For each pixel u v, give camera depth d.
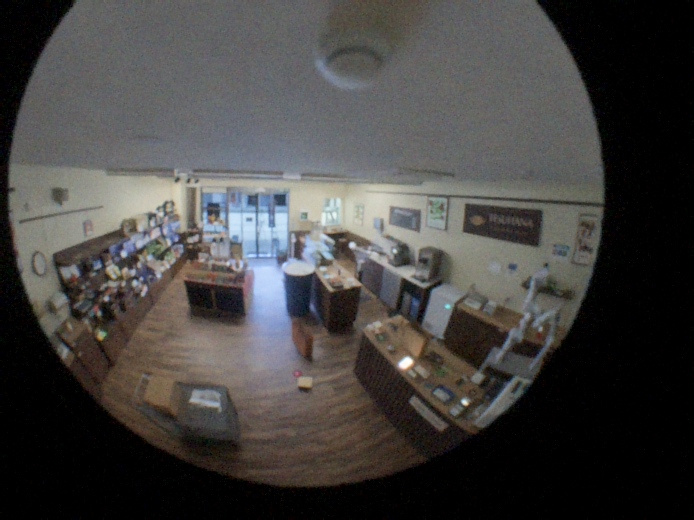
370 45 0.167
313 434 0.818
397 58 0.203
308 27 0.165
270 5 0.131
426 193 3.282
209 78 0.262
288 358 2.036
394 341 1.459
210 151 0.939
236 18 0.144
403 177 1.877
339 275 3.191
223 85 0.292
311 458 0.468
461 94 0.249
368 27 0.156
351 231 6.166
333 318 2.680
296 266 3.417
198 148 0.846
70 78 0.111
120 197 2.410
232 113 0.431
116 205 2.284
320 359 2.029
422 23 0.129
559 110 0.120
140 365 1.162
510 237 1.595
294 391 1.453
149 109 0.340
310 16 0.148
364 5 0.125
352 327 2.742
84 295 1.014
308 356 2.090
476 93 0.229
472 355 1.304
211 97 0.334
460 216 2.511
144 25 0.111
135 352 1.336
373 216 5.016
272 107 0.404
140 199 3.124
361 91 0.313
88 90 0.175
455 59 0.169
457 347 1.604
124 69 0.173
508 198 1.682
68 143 0.405
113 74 0.172
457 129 0.422
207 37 0.166
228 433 0.493
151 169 1.869
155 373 1.167
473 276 2.097
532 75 0.109
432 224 3.082
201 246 4.883
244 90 0.318
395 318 1.851
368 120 0.461
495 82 0.177
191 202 5.005
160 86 0.255
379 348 1.395
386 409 0.972
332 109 0.408
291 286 3.116
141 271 2.797
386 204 4.499
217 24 0.147
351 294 2.759
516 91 0.168
